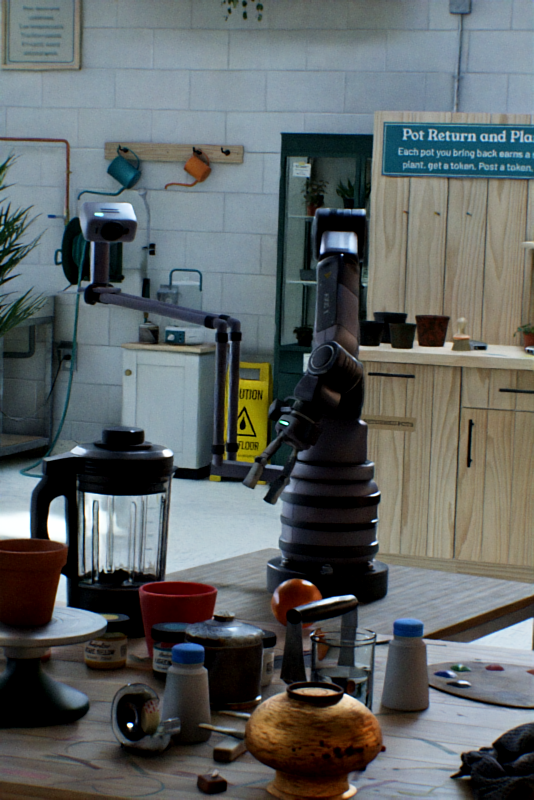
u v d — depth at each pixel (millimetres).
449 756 2313
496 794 2113
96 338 10348
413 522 7061
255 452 9762
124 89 10173
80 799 2132
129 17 10129
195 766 2238
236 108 9991
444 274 7506
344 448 3269
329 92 9829
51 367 10393
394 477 7068
